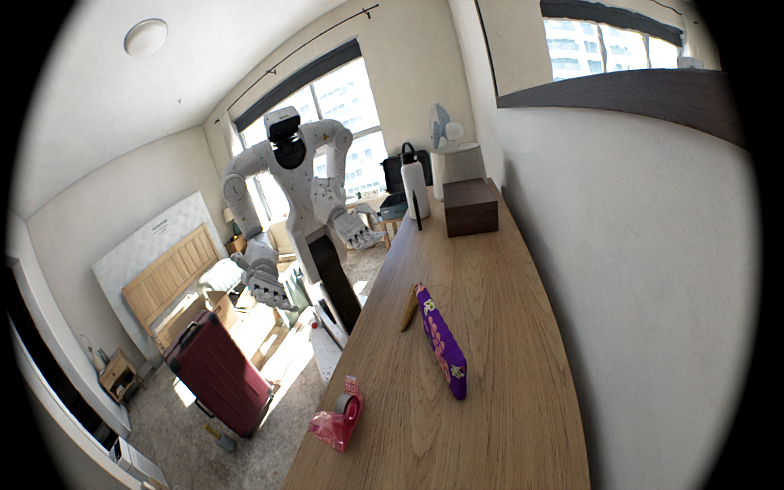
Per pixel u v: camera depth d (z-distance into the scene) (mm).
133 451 545
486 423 255
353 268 2494
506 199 972
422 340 422
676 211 78
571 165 296
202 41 1064
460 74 1678
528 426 224
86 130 578
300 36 1820
